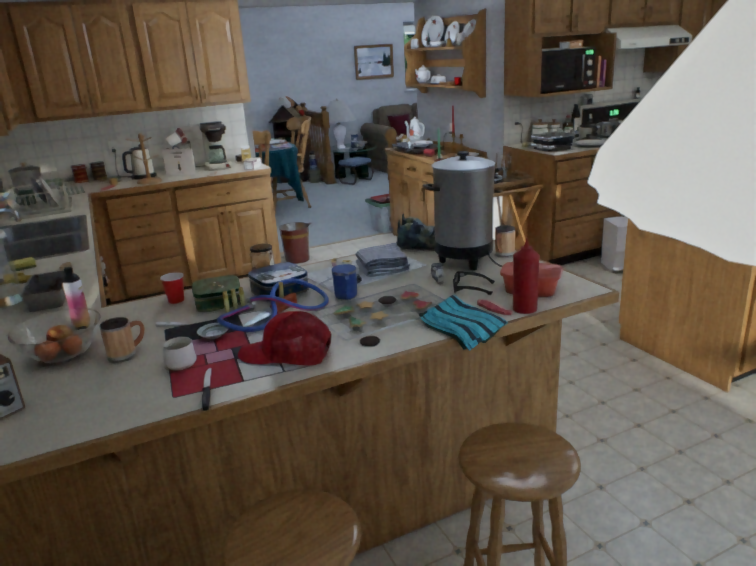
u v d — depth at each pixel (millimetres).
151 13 4224
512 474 1642
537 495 1562
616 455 2652
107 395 1595
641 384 3171
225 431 1825
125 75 4273
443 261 2388
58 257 2773
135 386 1631
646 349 3477
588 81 4611
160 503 1802
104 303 2207
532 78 4450
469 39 4585
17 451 1385
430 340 1781
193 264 4593
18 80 4024
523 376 2313
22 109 4082
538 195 4665
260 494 1949
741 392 3049
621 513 2332
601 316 3958
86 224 3300
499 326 1799
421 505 2283
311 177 8441
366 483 2131
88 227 3252
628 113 5316
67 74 4118
